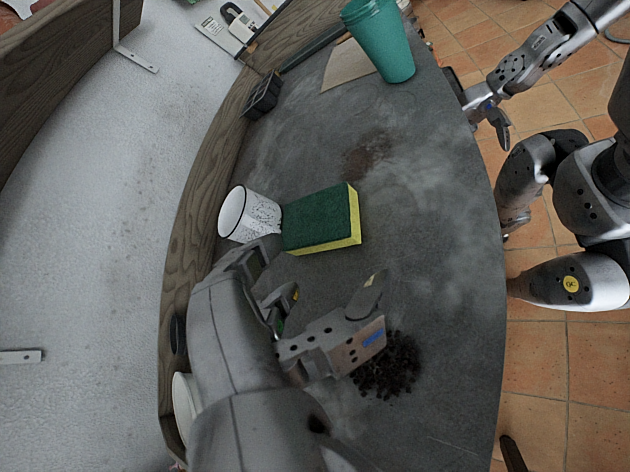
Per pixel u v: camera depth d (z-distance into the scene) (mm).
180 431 255
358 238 219
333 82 350
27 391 147
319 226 230
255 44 488
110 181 306
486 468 77
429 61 207
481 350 115
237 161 550
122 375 276
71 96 222
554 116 521
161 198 411
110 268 302
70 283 233
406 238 192
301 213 255
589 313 359
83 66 212
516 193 270
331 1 353
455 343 132
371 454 136
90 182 271
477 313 127
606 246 122
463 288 142
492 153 737
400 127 224
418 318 163
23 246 176
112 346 276
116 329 292
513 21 655
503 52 701
